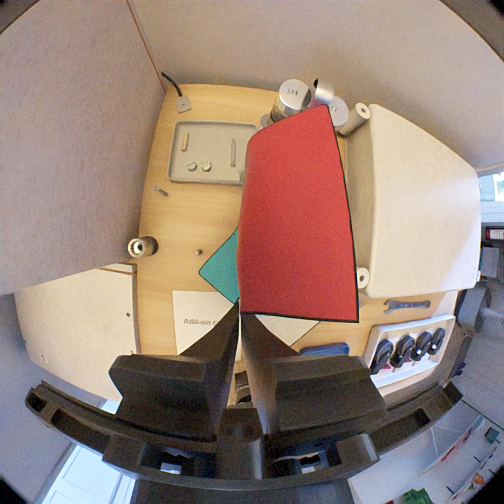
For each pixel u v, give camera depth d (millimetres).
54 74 62
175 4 118
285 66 237
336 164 146
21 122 53
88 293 252
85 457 527
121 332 259
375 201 226
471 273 258
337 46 173
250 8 133
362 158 251
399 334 323
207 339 75
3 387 130
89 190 148
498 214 573
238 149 280
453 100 162
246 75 270
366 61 182
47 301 242
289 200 147
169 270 281
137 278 277
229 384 80
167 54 211
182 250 282
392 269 229
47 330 243
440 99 179
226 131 277
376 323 318
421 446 763
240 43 197
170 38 178
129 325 260
